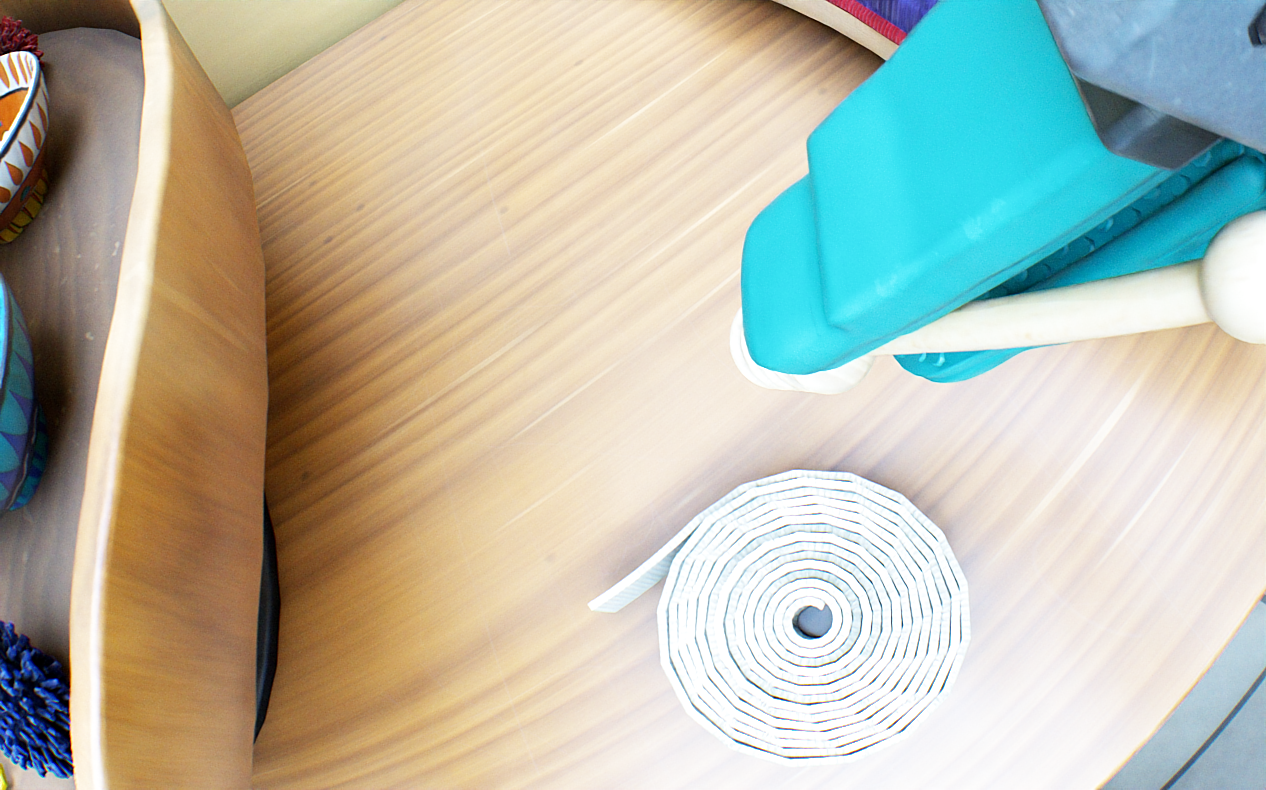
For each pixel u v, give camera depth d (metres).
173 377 0.085
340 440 0.212
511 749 0.130
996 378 0.201
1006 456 0.182
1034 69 0.064
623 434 0.208
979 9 0.074
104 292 0.122
